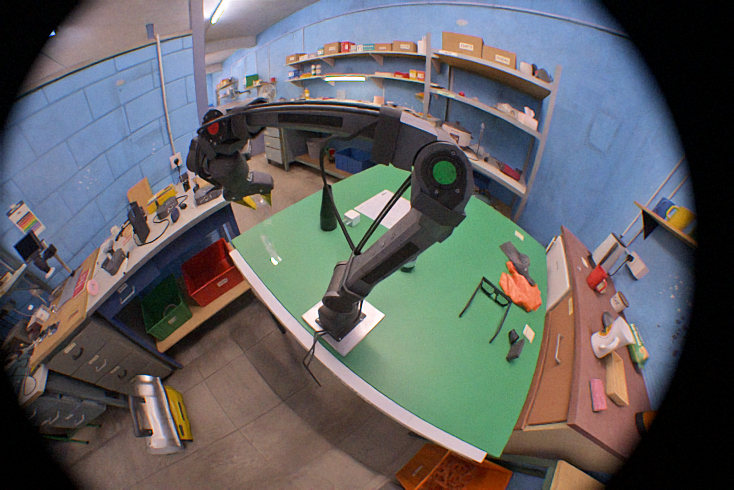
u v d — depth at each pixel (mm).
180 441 414
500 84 834
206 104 797
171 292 1031
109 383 347
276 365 1063
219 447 556
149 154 670
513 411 232
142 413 357
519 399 251
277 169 2835
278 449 644
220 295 1102
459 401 310
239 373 988
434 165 164
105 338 358
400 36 1106
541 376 313
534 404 243
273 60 2377
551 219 1075
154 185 802
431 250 654
